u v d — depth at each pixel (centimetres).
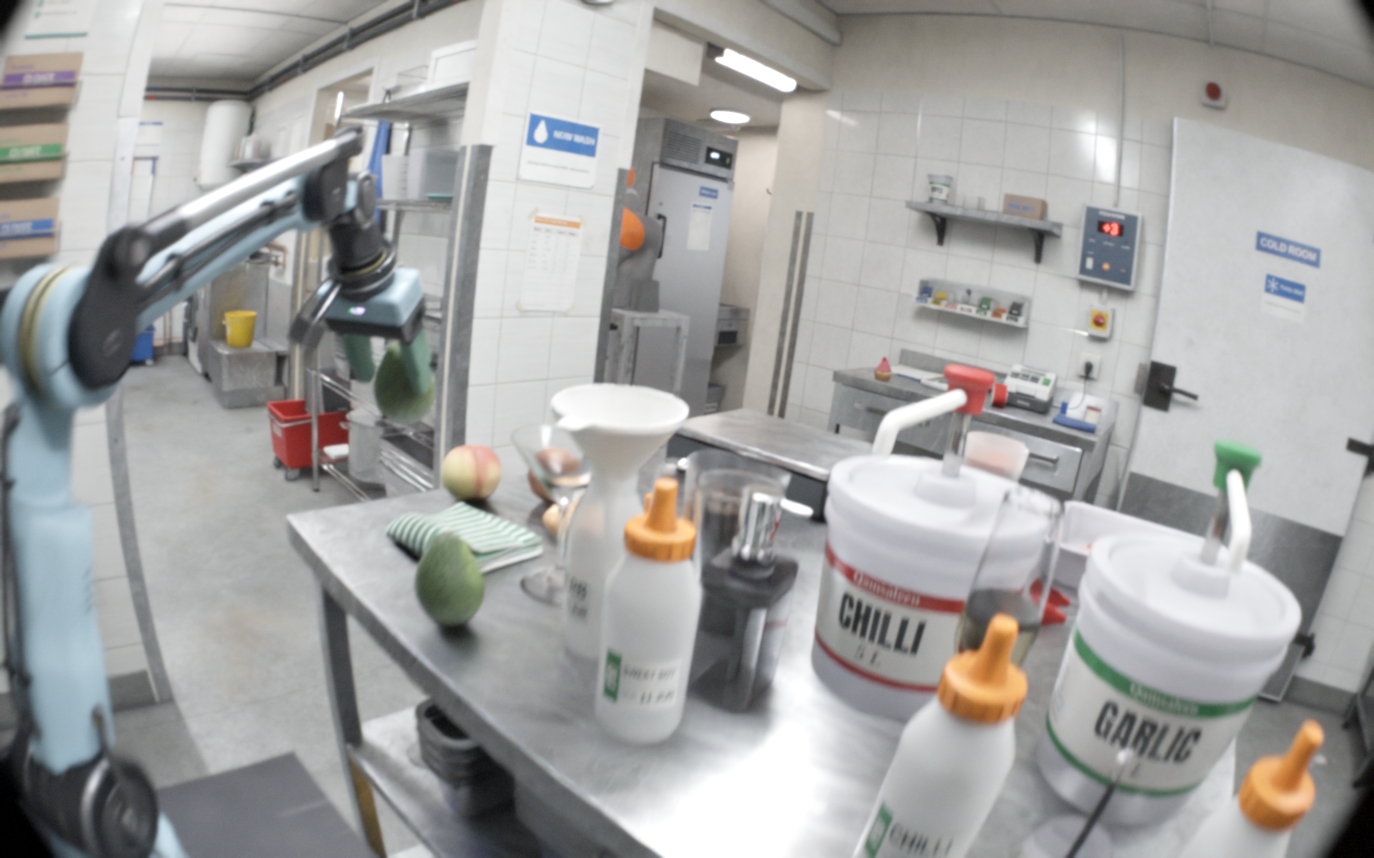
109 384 24.6
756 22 262.7
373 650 197.4
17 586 20.2
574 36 201.1
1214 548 44.6
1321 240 171.4
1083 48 232.1
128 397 382.6
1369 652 162.1
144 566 201.9
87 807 19.4
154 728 129.6
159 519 239.2
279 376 442.5
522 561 82.1
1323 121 166.1
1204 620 38.3
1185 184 207.7
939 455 296.4
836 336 324.2
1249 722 180.1
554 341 228.2
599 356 244.7
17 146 82.8
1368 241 156.0
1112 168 234.0
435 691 58.1
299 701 163.5
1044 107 248.6
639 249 334.8
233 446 339.5
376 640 65.4
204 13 292.1
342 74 355.8
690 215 403.5
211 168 466.4
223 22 318.0
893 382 251.6
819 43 298.4
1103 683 44.5
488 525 85.0
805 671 66.4
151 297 28.5
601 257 234.6
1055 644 73.7
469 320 201.4
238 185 31.7
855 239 313.1
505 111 191.4
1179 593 44.2
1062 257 253.4
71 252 107.3
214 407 398.5
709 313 437.5
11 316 20.8
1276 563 191.9
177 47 353.1
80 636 22.9
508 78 188.6
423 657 59.2
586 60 207.5
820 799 47.8
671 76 250.0
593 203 226.1
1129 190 230.8
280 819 47.4
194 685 153.2
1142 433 230.1
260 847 43.2
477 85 187.7
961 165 276.5
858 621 59.3
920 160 288.3
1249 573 47.8
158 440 322.6
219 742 135.9
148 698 136.7
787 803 47.2
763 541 58.3
